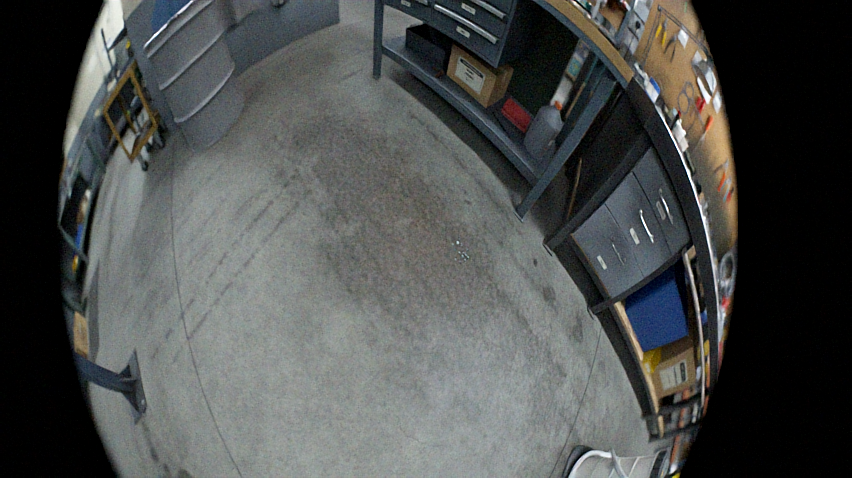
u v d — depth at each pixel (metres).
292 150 1.132
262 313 0.761
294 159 1.105
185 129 0.909
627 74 0.311
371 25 2.030
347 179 1.078
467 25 0.776
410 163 1.163
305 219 0.962
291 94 1.363
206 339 0.653
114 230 0.644
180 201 0.907
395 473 0.575
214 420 0.514
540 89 1.169
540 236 1.064
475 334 0.824
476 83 1.085
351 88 1.421
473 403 0.705
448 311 0.857
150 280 0.656
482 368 0.766
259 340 0.714
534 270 0.971
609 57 0.347
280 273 0.843
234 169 1.045
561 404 0.681
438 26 0.914
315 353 0.735
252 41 1.432
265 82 1.440
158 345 0.537
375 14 1.145
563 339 0.822
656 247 0.404
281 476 0.497
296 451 0.560
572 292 0.935
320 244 0.921
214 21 0.716
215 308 0.721
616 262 0.640
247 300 0.770
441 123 1.341
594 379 0.716
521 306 0.887
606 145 0.756
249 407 0.590
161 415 0.380
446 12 0.811
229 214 0.923
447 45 1.352
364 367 0.738
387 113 1.326
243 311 0.747
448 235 1.004
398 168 1.139
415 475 0.575
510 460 0.590
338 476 0.545
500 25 0.679
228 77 1.019
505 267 0.964
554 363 0.772
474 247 0.992
